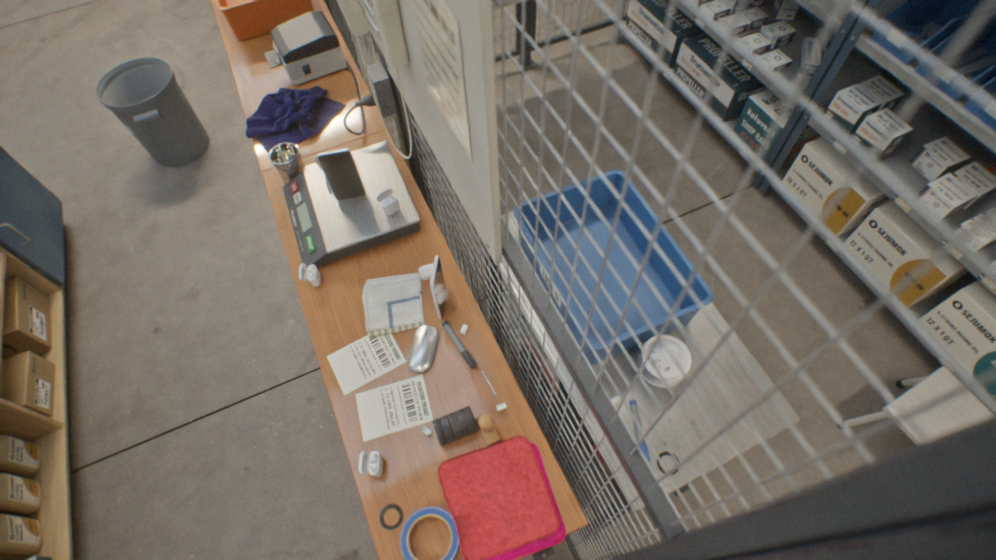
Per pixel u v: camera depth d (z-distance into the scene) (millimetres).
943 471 256
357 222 1308
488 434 1070
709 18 305
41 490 1794
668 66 2826
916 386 1770
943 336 1955
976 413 1713
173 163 2712
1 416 1716
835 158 2161
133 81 2591
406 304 1241
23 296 2036
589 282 1310
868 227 2080
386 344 1198
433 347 1178
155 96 2394
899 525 302
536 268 1304
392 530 997
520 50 2983
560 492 1024
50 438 1889
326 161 1225
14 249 2000
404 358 1179
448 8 653
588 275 1321
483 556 964
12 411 1720
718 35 2390
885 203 2183
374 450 1076
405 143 1563
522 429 1090
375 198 1346
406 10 865
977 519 238
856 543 322
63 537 1714
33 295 2099
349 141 1540
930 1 1760
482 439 1081
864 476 309
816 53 247
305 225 1340
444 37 710
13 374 1874
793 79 2220
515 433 1086
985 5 179
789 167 2461
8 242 1980
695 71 2645
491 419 1030
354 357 1183
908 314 258
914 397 1750
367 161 1414
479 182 851
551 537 981
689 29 2706
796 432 378
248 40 1811
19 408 1733
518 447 1065
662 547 742
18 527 1636
